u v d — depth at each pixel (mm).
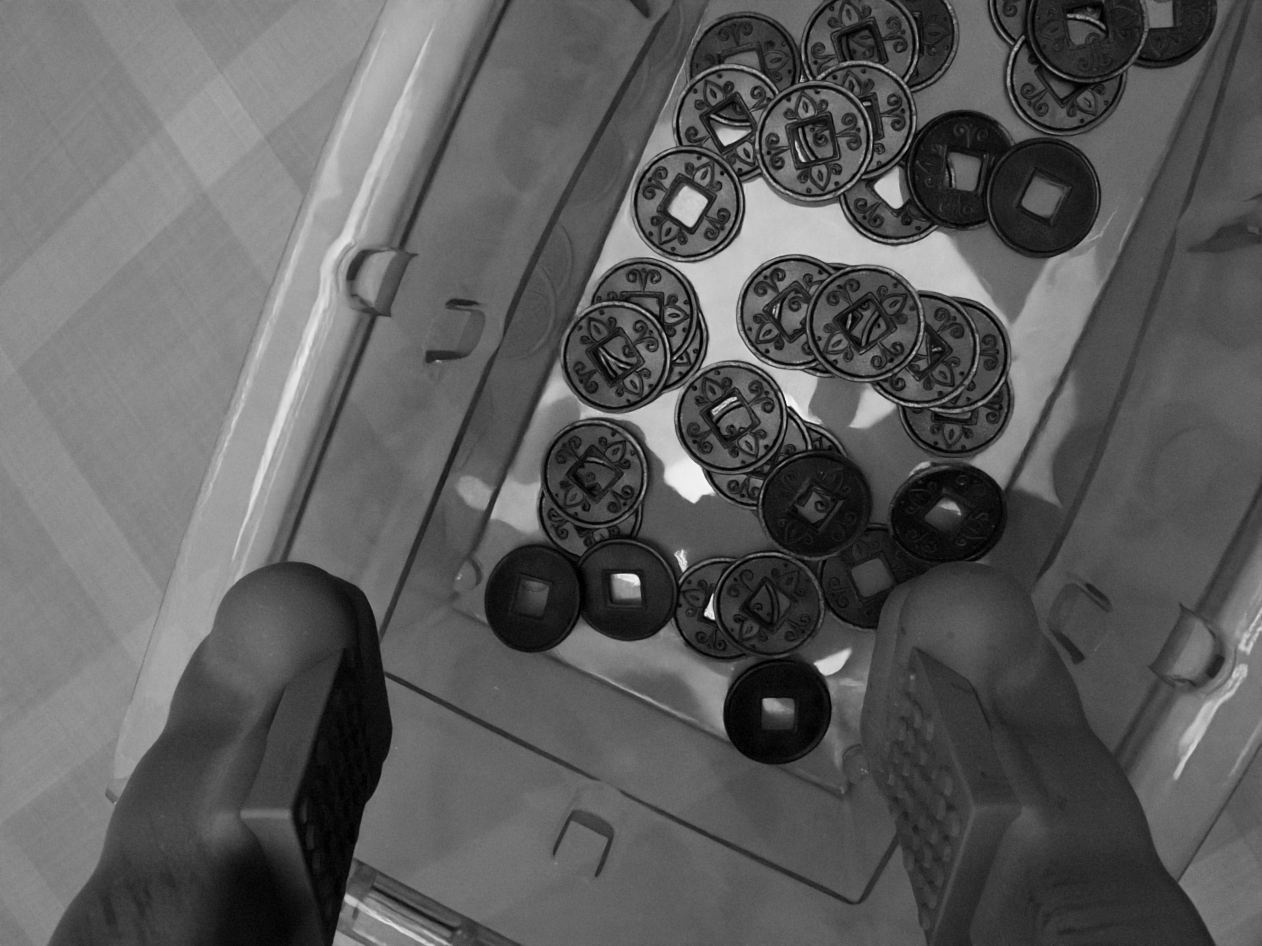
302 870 99
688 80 226
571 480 241
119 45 257
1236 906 234
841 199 224
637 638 243
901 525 223
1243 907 234
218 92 253
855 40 219
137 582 278
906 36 214
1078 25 207
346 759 117
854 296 221
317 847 103
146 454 271
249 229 257
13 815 299
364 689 125
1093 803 99
